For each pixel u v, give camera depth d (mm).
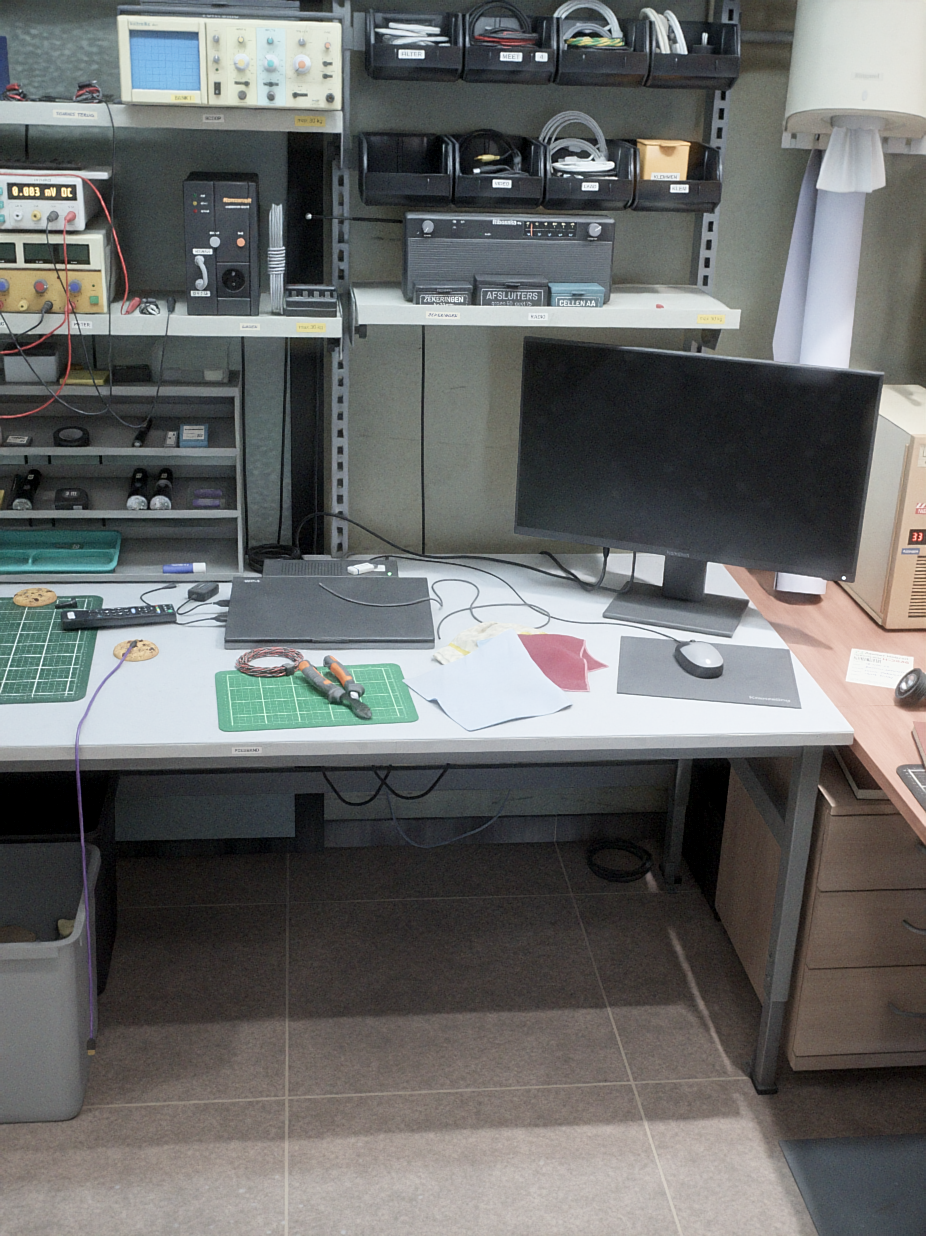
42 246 2334
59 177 2306
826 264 2718
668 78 2427
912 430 2558
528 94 2707
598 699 2307
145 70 2213
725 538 2549
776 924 2431
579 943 2941
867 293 2917
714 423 2485
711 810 3035
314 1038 2638
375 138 2579
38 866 2545
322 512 2844
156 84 2222
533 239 2477
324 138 2699
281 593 2588
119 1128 2408
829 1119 2485
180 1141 2385
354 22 2510
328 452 2924
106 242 2420
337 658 2422
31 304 2369
